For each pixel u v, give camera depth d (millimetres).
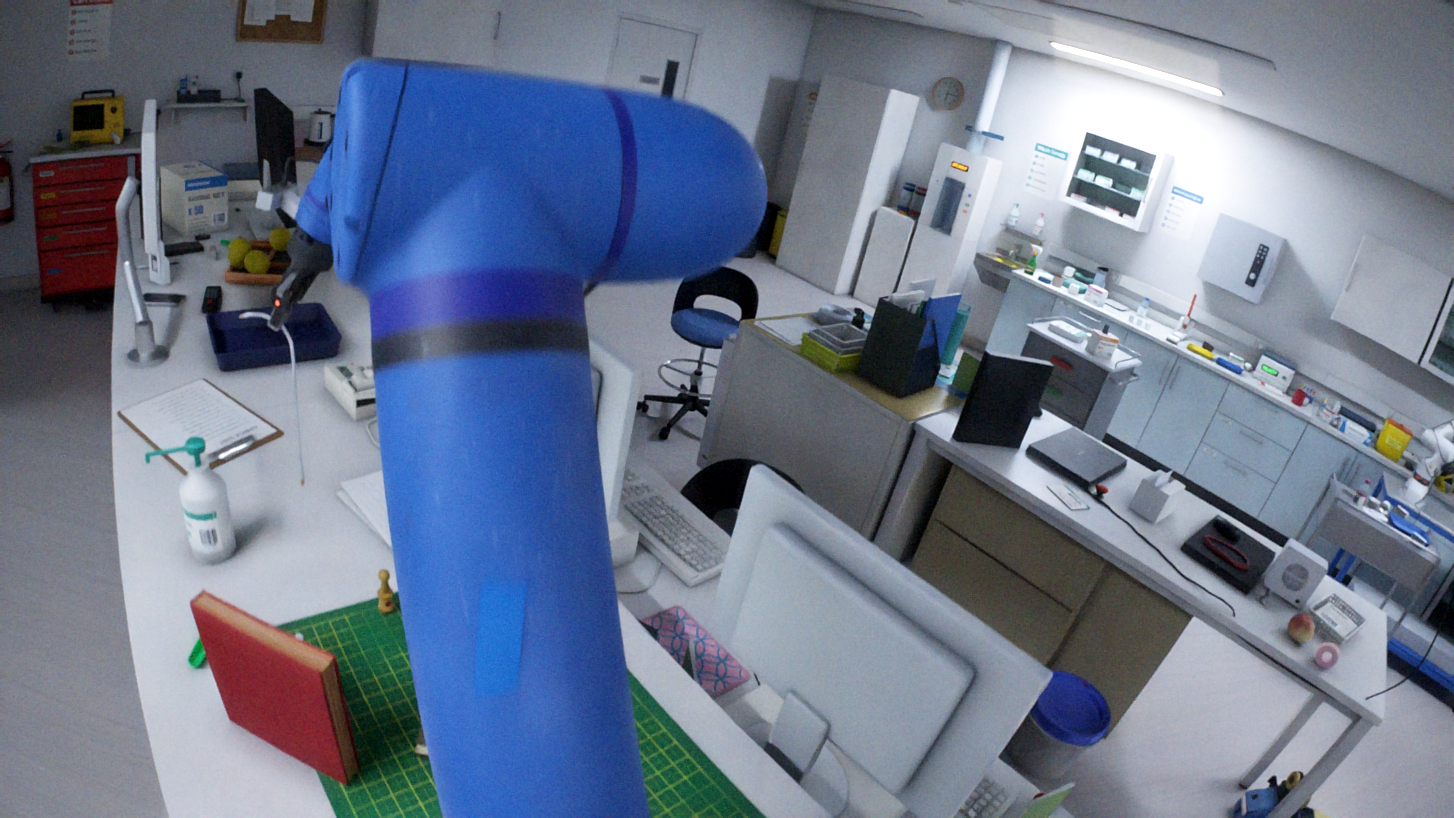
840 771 1072
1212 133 4480
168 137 3702
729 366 2940
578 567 341
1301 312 4210
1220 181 4504
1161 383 4540
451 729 316
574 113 360
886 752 868
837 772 1068
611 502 1325
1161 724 2453
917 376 2523
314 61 4159
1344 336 3996
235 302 1714
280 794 668
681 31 6033
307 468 1210
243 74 3864
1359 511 2581
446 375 319
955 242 5906
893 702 850
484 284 326
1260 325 4446
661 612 1462
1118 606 2288
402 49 4271
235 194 2455
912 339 2423
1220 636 3052
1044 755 2110
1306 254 4126
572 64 5493
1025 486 2116
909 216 6332
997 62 5422
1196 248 4720
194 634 818
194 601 647
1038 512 2104
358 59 4359
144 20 3253
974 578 2624
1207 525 2071
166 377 1327
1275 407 3972
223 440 1200
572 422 351
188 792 619
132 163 3174
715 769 871
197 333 1523
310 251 920
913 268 6248
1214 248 4406
